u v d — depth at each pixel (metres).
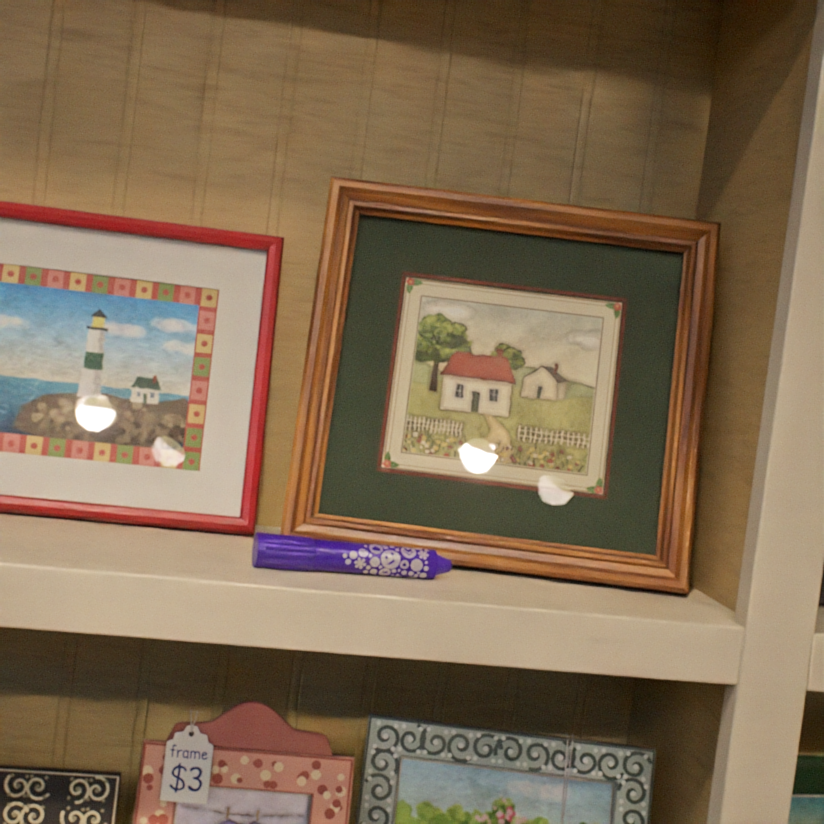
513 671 0.991
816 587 0.805
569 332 0.910
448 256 0.918
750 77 0.916
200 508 0.900
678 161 0.983
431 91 0.951
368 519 0.887
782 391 0.793
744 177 0.907
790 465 0.797
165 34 0.920
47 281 0.906
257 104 0.933
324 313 0.900
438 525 0.886
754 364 0.858
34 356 0.897
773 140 0.867
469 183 0.960
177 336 0.916
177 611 0.748
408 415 0.900
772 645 0.803
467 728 0.901
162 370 0.911
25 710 0.938
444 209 0.914
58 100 0.913
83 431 0.895
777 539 0.799
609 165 0.975
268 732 0.860
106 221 0.909
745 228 0.896
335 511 0.888
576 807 0.902
